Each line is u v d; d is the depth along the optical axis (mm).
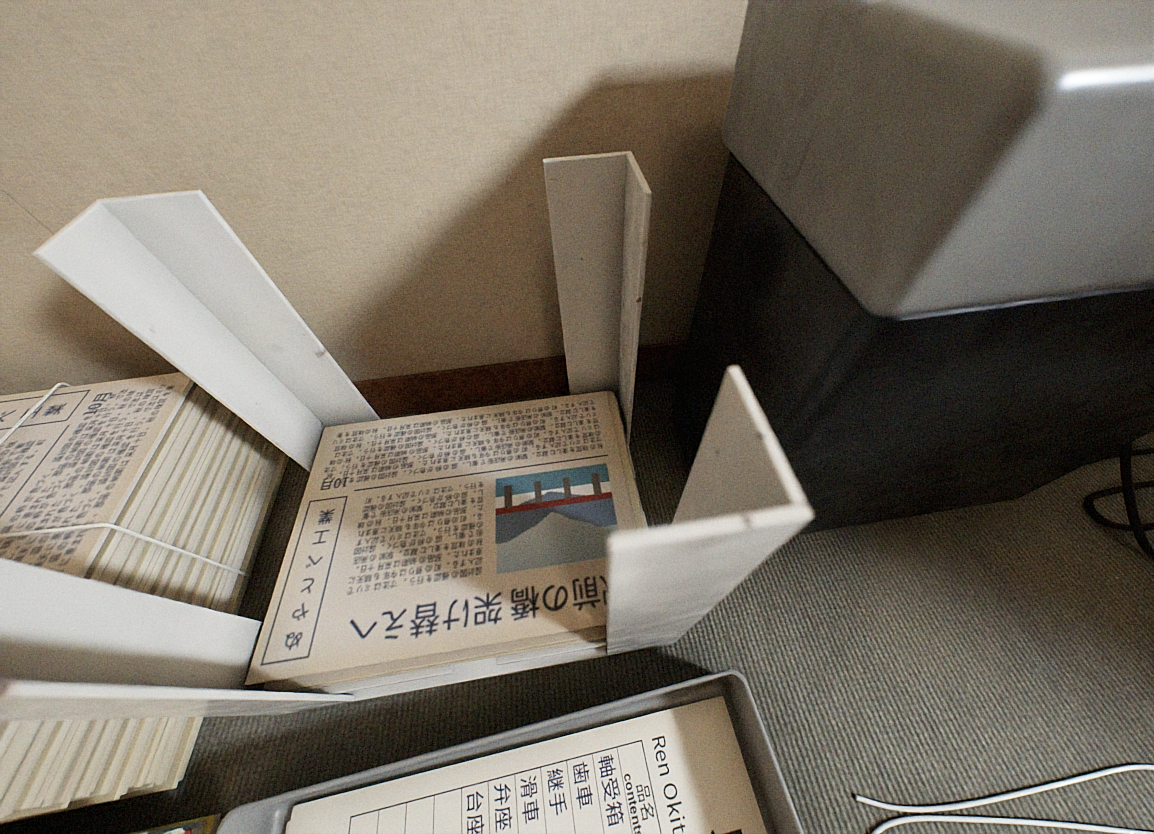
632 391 350
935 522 383
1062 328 172
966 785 275
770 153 192
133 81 223
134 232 239
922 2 124
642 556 111
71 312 322
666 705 302
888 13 126
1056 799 269
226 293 277
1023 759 282
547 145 278
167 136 244
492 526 327
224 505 355
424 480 354
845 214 150
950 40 108
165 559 300
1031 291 144
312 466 374
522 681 316
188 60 220
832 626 333
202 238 247
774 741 291
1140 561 358
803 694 307
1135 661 314
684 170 306
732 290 261
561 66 246
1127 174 111
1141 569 354
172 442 314
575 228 278
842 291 163
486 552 315
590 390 422
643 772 277
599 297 328
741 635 331
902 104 122
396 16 218
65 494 275
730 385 138
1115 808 266
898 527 381
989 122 100
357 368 414
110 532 267
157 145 247
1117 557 361
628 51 245
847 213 149
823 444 228
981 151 104
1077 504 391
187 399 334
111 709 177
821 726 295
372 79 237
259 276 271
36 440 303
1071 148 102
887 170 130
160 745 273
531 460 363
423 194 291
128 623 210
